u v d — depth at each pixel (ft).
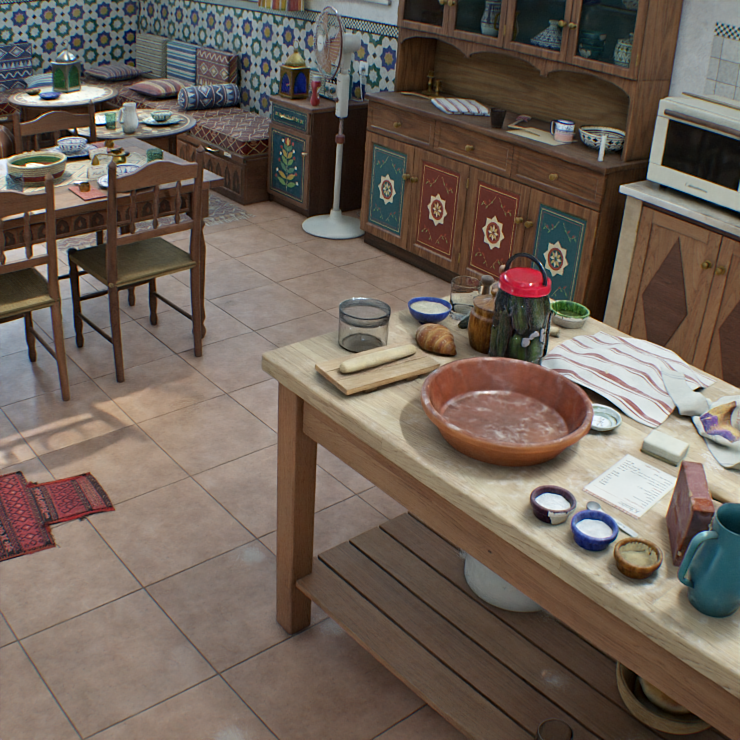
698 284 10.802
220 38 21.000
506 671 6.648
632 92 11.847
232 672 7.257
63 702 6.740
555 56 12.592
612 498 5.234
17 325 12.677
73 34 22.820
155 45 22.817
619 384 6.362
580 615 4.935
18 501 8.975
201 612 7.871
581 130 12.665
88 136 15.868
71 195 10.668
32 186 10.927
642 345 7.004
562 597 5.014
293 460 6.801
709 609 4.293
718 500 5.138
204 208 11.754
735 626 4.270
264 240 16.424
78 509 8.982
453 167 14.207
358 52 17.343
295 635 7.723
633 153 12.372
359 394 6.142
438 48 15.633
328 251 16.131
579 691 6.483
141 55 23.558
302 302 14.060
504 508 5.092
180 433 10.482
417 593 7.399
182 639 7.546
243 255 15.690
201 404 11.106
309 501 7.116
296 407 6.572
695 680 4.376
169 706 6.850
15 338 12.308
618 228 12.773
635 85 11.774
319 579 7.469
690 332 11.087
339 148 16.430
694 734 6.098
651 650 4.573
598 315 13.385
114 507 9.118
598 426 5.833
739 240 10.175
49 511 8.884
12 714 6.546
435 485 5.404
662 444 5.640
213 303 13.806
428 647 6.839
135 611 7.793
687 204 10.655
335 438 6.392
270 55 19.618
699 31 11.696
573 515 5.069
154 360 12.041
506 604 7.230
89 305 13.446
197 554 8.586
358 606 7.208
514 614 7.233
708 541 4.256
